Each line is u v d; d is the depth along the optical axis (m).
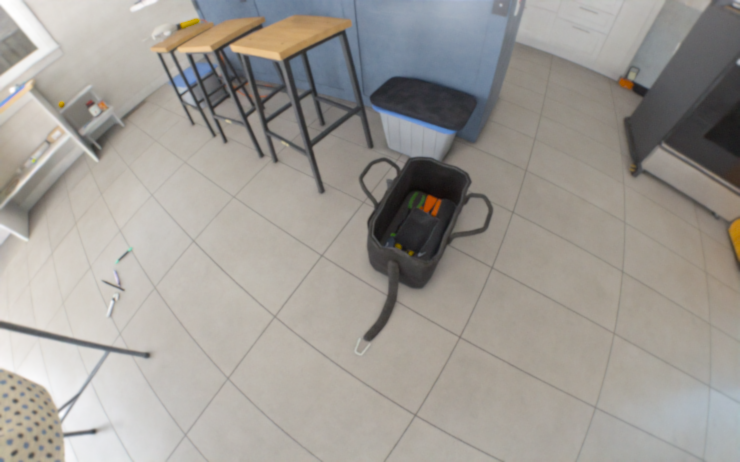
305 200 1.180
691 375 0.550
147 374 0.798
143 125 1.859
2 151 1.190
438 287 0.916
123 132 1.880
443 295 0.898
